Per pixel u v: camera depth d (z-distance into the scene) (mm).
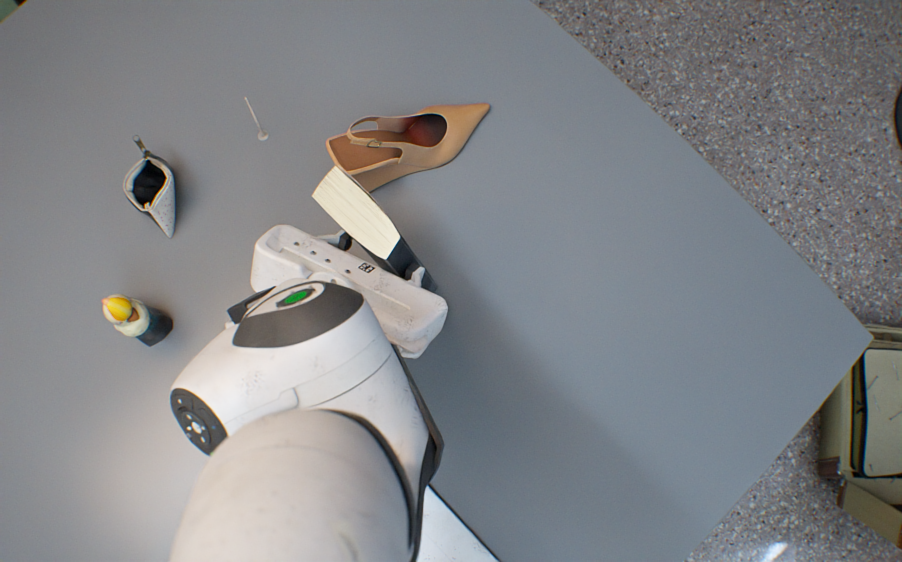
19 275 1037
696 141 1935
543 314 1024
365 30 1128
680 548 950
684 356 1010
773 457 977
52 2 1152
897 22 2046
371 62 1114
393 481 390
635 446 982
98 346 1013
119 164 1077
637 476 973
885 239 1874
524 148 1081
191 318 1023
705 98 1966
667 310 1025
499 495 968
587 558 949
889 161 1929
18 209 1062
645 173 1072
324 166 1074
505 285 1033
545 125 1089
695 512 961
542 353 1012
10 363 1006
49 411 991
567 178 1070
